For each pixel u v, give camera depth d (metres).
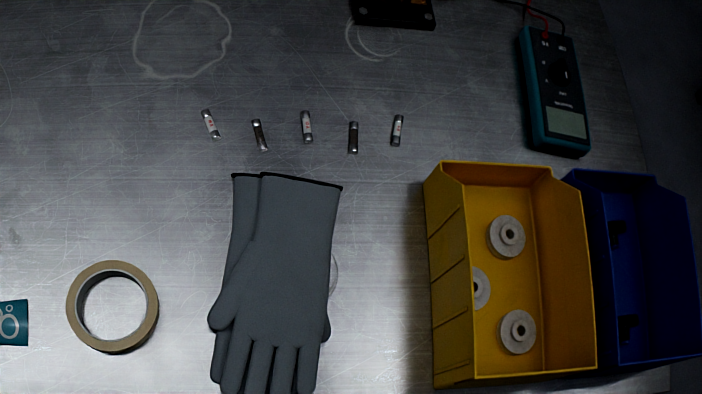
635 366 0.545
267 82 0.778
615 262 0.665
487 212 0.702
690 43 1.644
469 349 0.559
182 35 0.807
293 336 0.669
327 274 0.684
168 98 0.784
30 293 0.734
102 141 0.776
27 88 0.807
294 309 0.676
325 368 0.680
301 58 0.783
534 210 0.690
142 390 0.693
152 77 0.794
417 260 0.701
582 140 0.681
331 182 0.735
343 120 0.755
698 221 1.475
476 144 0.731
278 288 0.684
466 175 0.687
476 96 0.748
